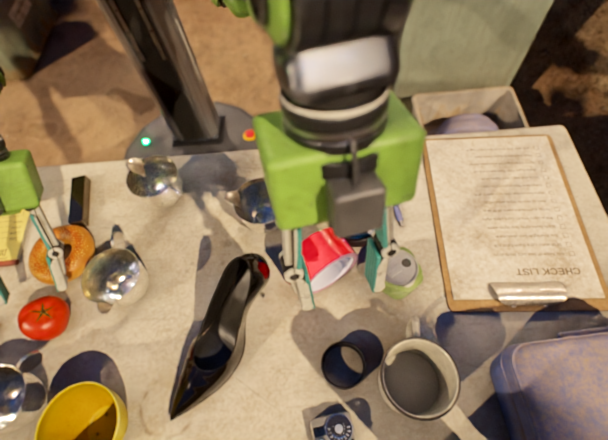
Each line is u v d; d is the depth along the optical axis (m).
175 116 1.242
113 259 0.582
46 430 0.465
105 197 0.691
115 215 0.671
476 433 0.481
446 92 1.386
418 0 1.120
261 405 0.513
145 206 0.675
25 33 1.958
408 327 0.521
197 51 1.986
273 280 0.594
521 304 0.544
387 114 0.228
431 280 0.577
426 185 0.655
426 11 1.152
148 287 0.604
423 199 0.642
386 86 0.199
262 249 0.620
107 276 0.591
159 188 0.684
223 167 0.703
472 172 0.655
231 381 0.530
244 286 0.515
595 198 0.621
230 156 0.714
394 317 0.555
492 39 1.249
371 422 0.495
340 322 0.557
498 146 0.676
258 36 2.006
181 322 0.574
